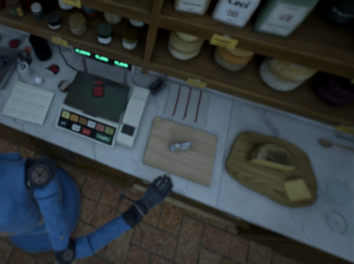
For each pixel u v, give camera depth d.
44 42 1.680
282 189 1.374
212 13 0.929
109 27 1.211
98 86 1.601
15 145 2.455
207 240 2.049
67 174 2.188
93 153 1.527
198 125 1.579
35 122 1.611
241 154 1.464
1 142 2.471
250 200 1.383
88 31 1.304
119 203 2.195
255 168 1.427
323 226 1.316
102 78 1.632
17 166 1.146
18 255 2.051
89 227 2.121
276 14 0.797
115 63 1.413
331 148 1.488
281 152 1.369
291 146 1.473
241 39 0.873
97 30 1.216
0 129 1.933
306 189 1.335
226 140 1.533
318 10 0.917
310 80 1.135
